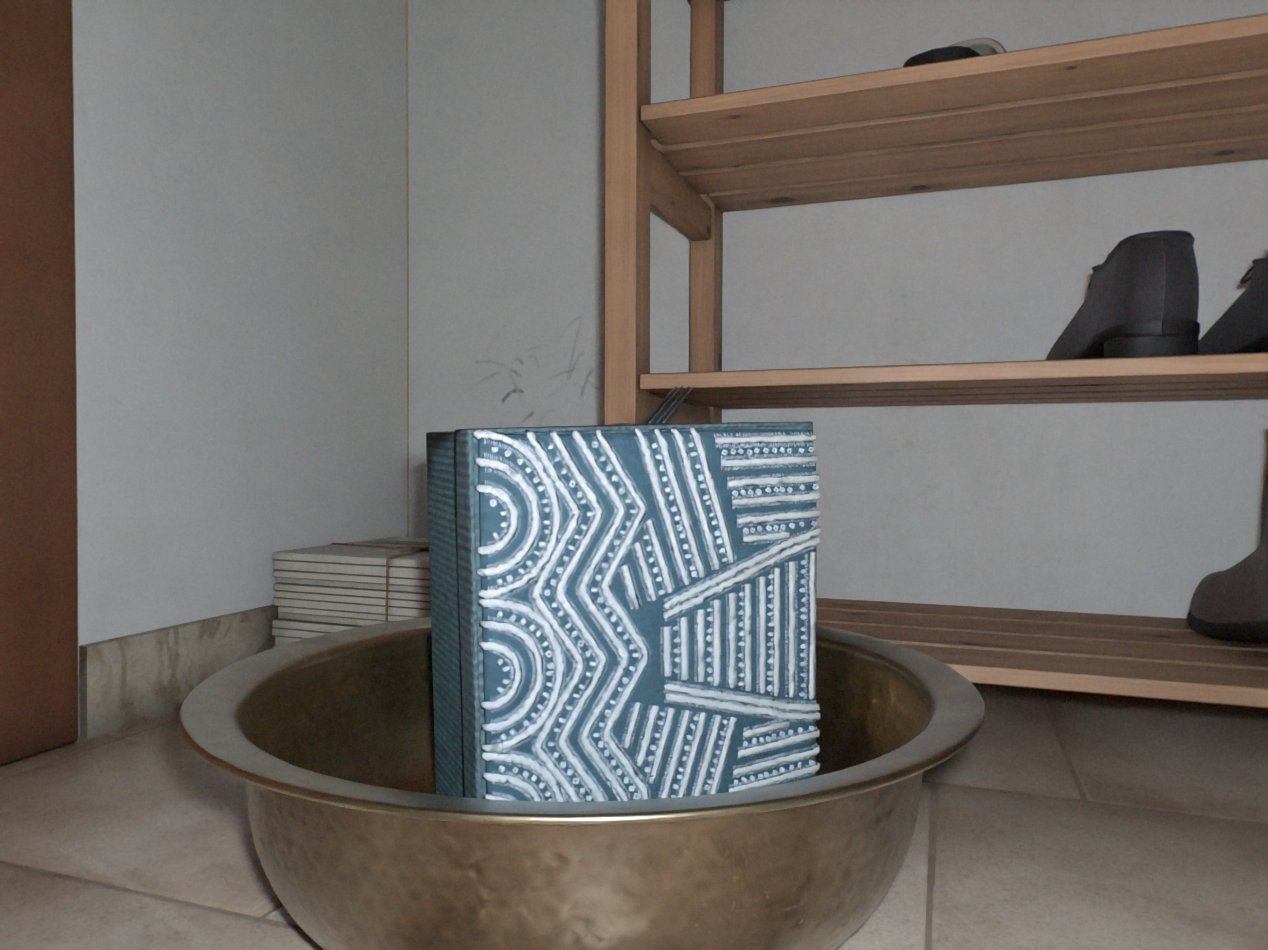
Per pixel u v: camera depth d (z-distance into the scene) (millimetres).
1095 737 766
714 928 342
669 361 1080
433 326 1194
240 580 927
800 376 707
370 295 1132
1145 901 481
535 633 458
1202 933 449
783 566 533
